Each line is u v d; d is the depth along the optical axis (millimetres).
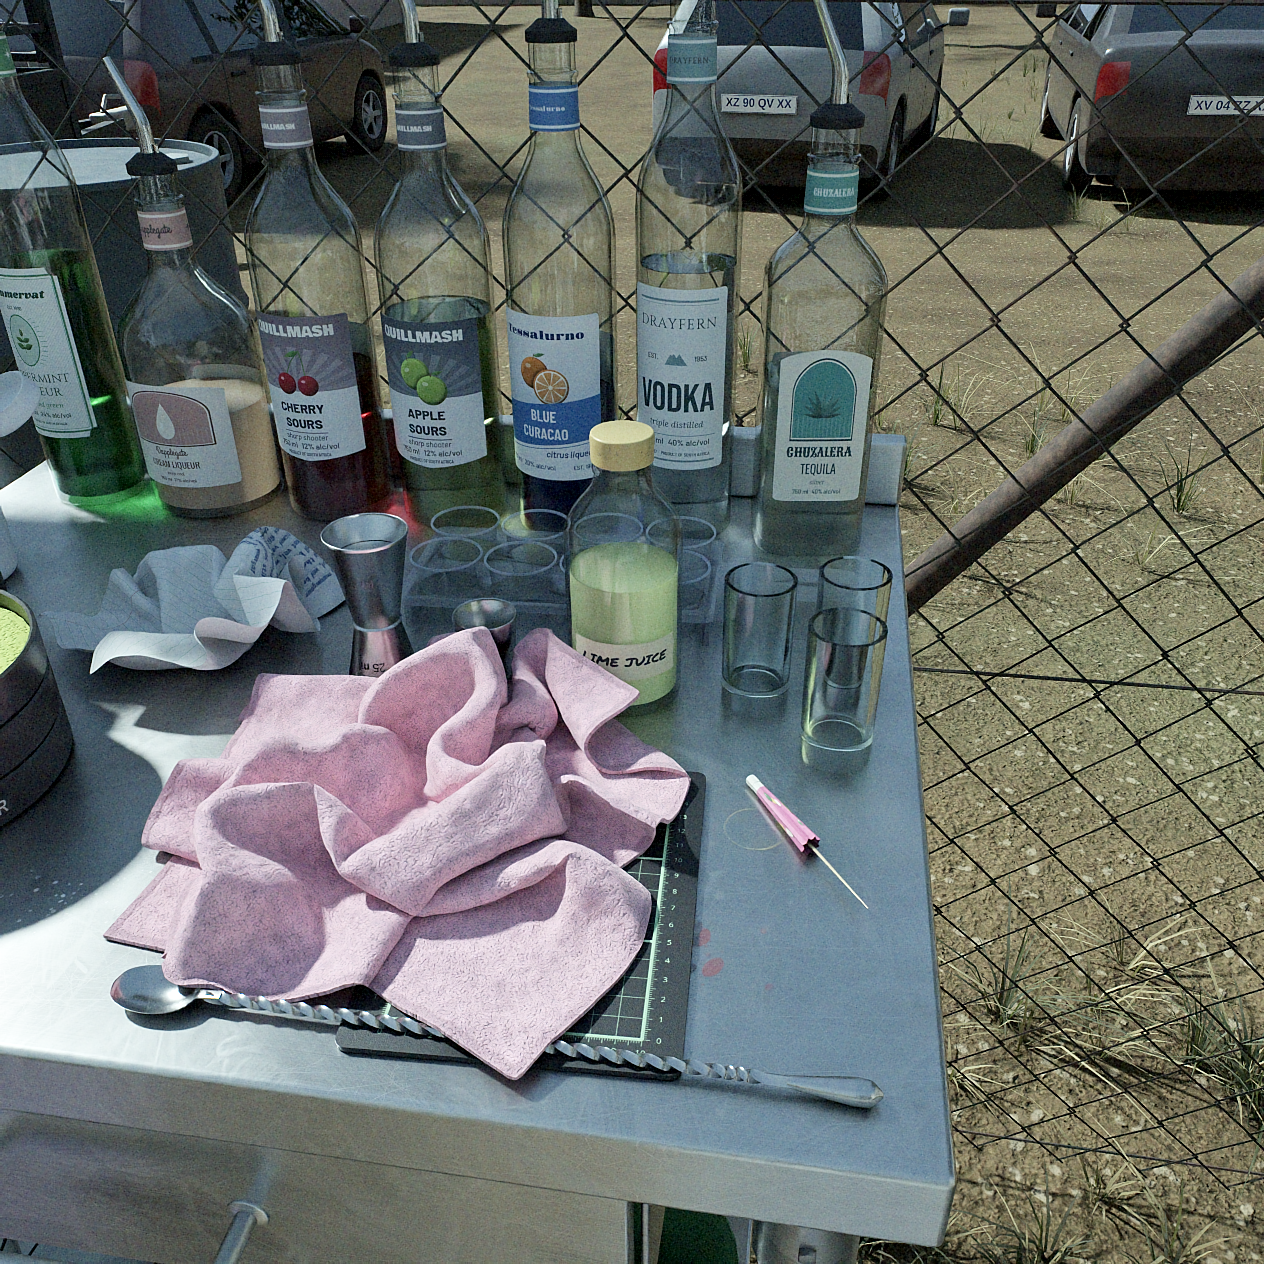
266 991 458
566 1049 428
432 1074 427
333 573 727
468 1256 474
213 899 456
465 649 563
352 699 604
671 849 525
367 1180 457
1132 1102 1373
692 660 668
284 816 499
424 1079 425
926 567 1004
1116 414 907
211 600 706
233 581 673
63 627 673
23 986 465
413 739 587
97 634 688
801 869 518
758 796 558
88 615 719
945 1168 393
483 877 489
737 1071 418
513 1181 429
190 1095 434
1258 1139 1324
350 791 538
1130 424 910
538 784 509
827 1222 410
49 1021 450
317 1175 461
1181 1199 1236
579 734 573
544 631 636
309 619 672
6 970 473
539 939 476
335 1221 476
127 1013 453
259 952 468
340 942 474
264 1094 426
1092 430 886
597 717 572
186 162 2297
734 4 774
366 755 543
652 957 470
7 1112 473
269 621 633
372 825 535
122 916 494
